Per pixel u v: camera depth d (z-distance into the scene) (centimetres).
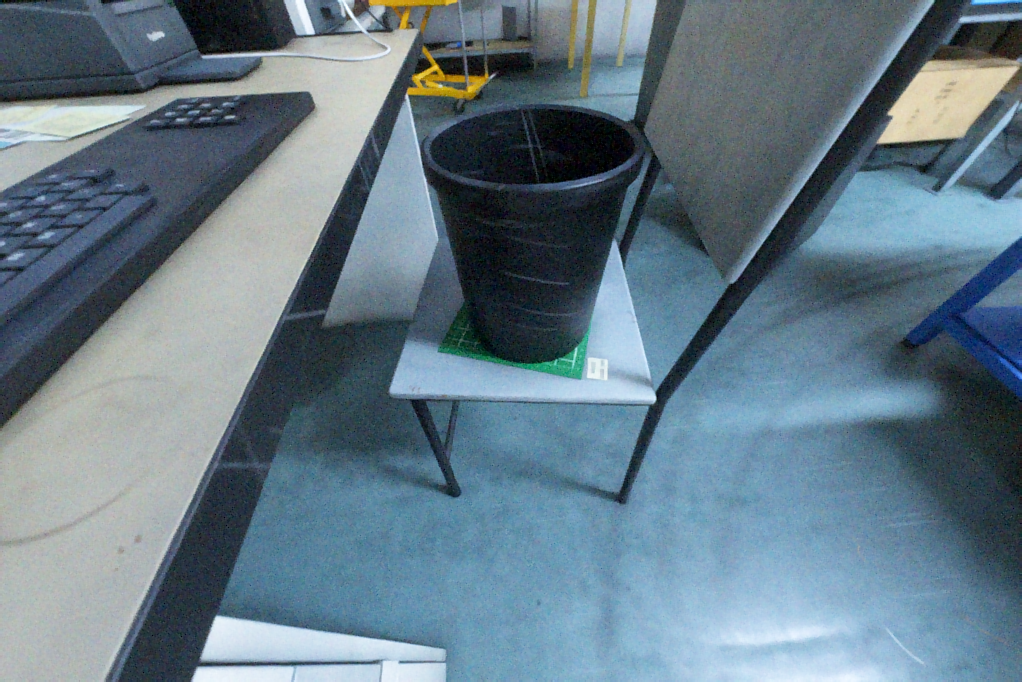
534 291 41.0
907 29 19.8
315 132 33.4
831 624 67.2
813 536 76.9
